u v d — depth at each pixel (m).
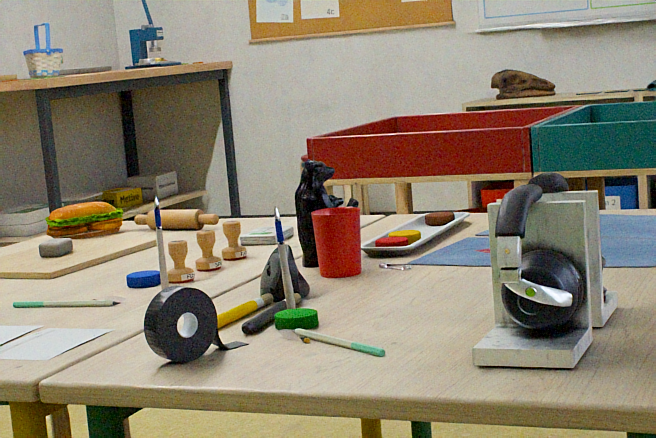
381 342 1.370
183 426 3.115
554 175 1.357
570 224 1.264
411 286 1.664
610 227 1.988
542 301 1.211
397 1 5.963
